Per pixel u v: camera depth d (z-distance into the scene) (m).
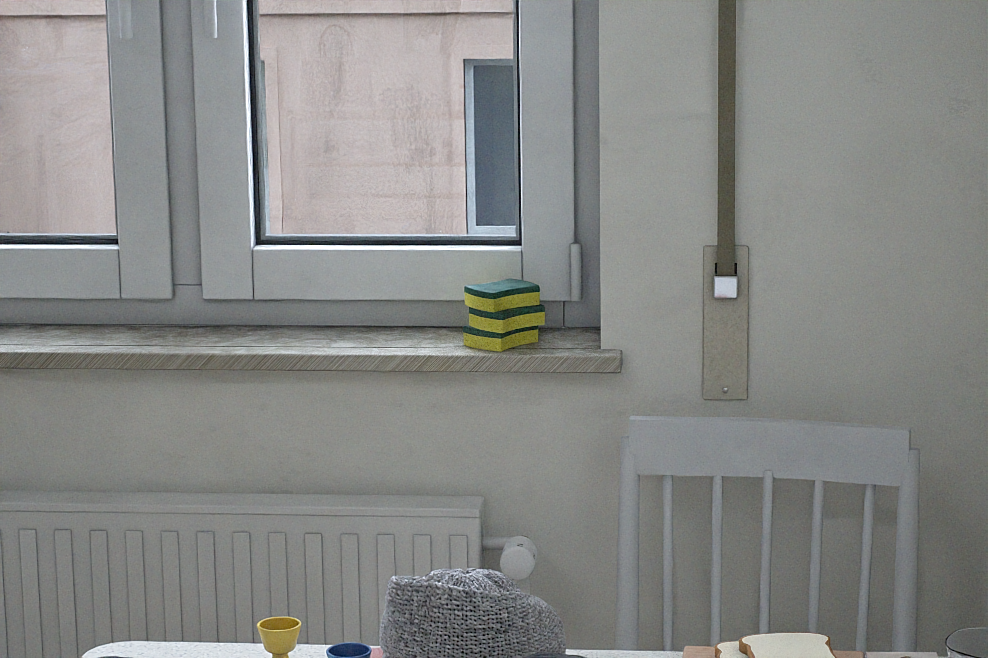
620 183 3.294
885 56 3.225
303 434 3.412
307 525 3.339
